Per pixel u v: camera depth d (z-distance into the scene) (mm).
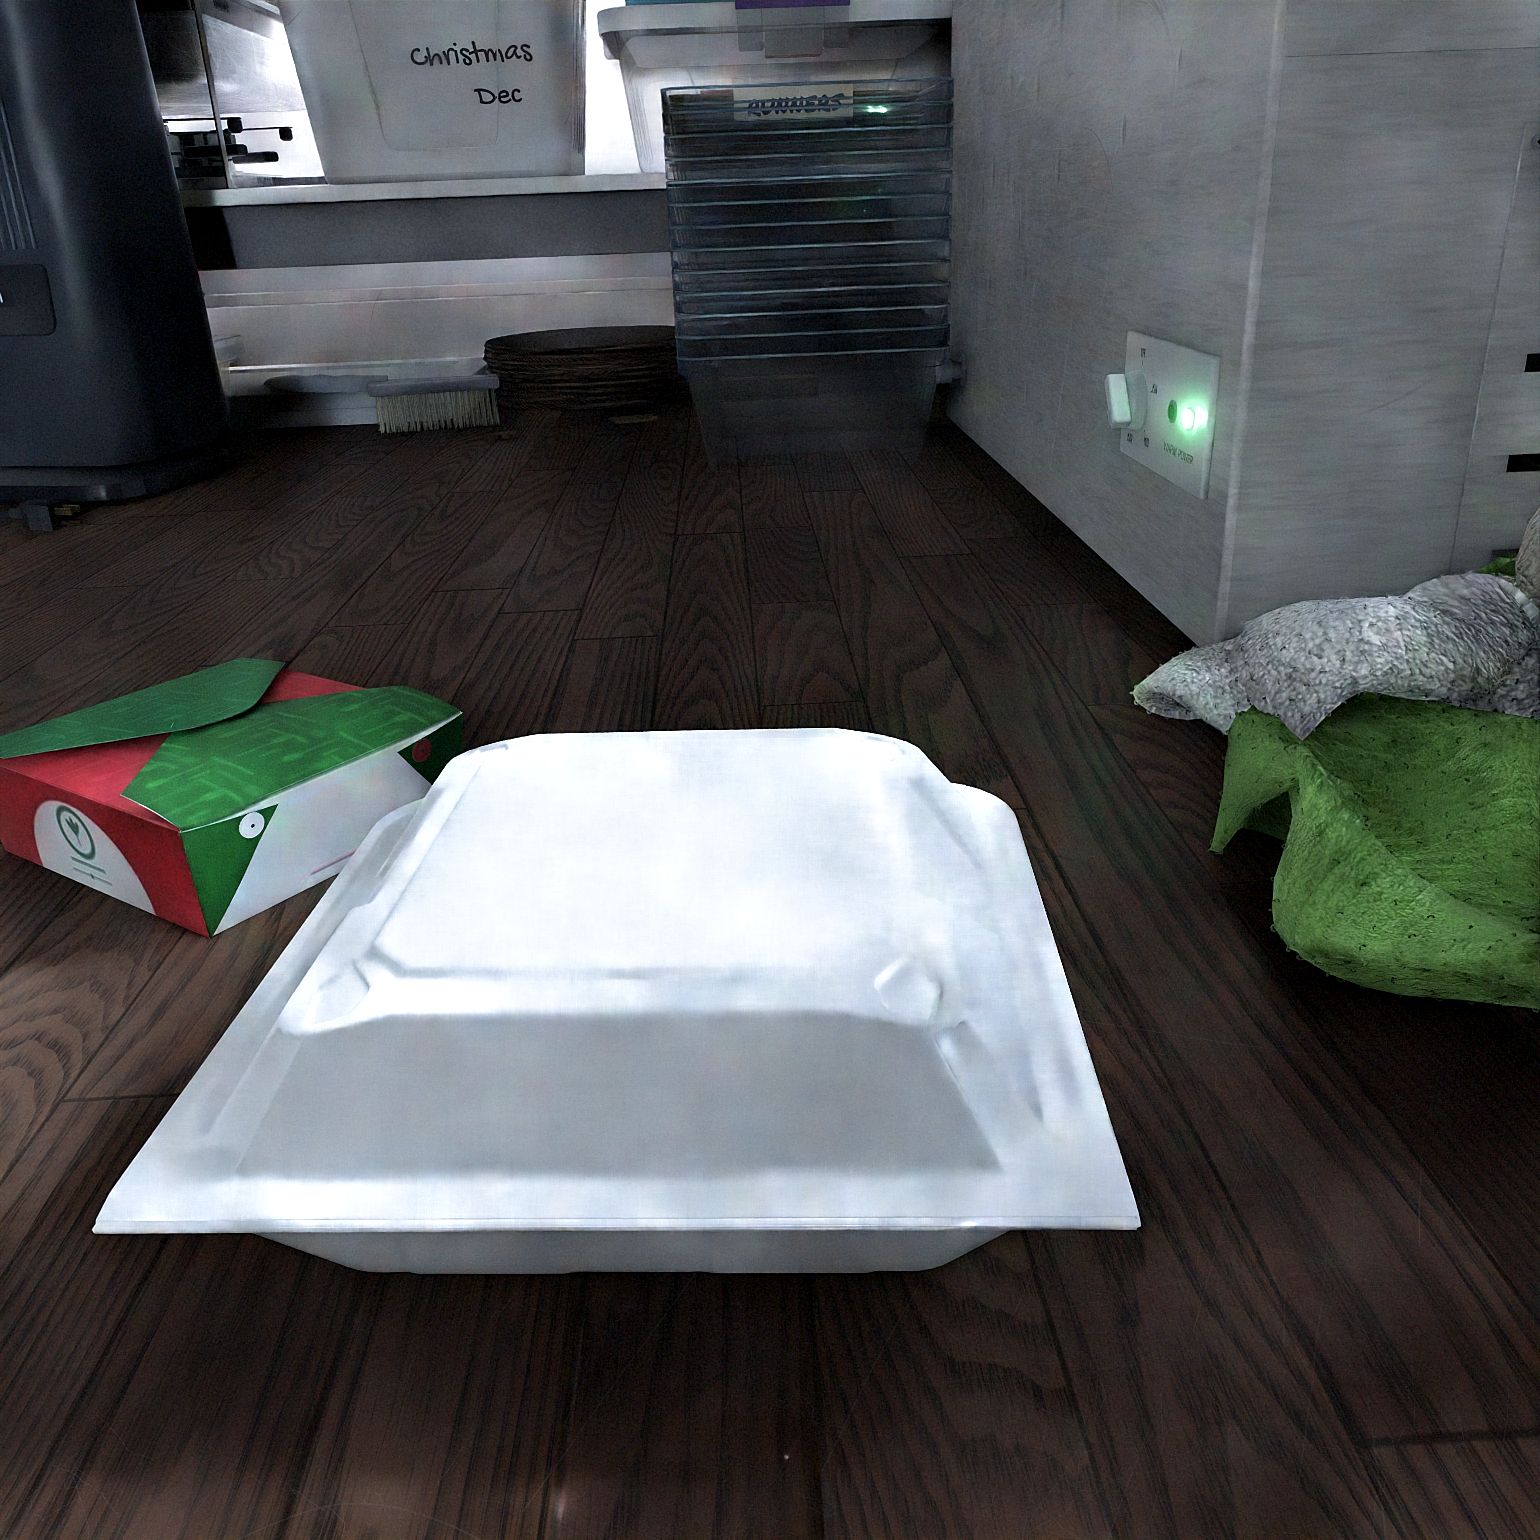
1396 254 612
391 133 1468
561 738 453
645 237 1444
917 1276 332
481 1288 334
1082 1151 298
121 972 482
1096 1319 317
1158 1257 335
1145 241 764
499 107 1466
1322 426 642
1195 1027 426
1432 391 638
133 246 1244
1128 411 767
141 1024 450
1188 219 693
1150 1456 283
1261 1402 294
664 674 766
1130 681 727
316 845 532
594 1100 297
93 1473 288
